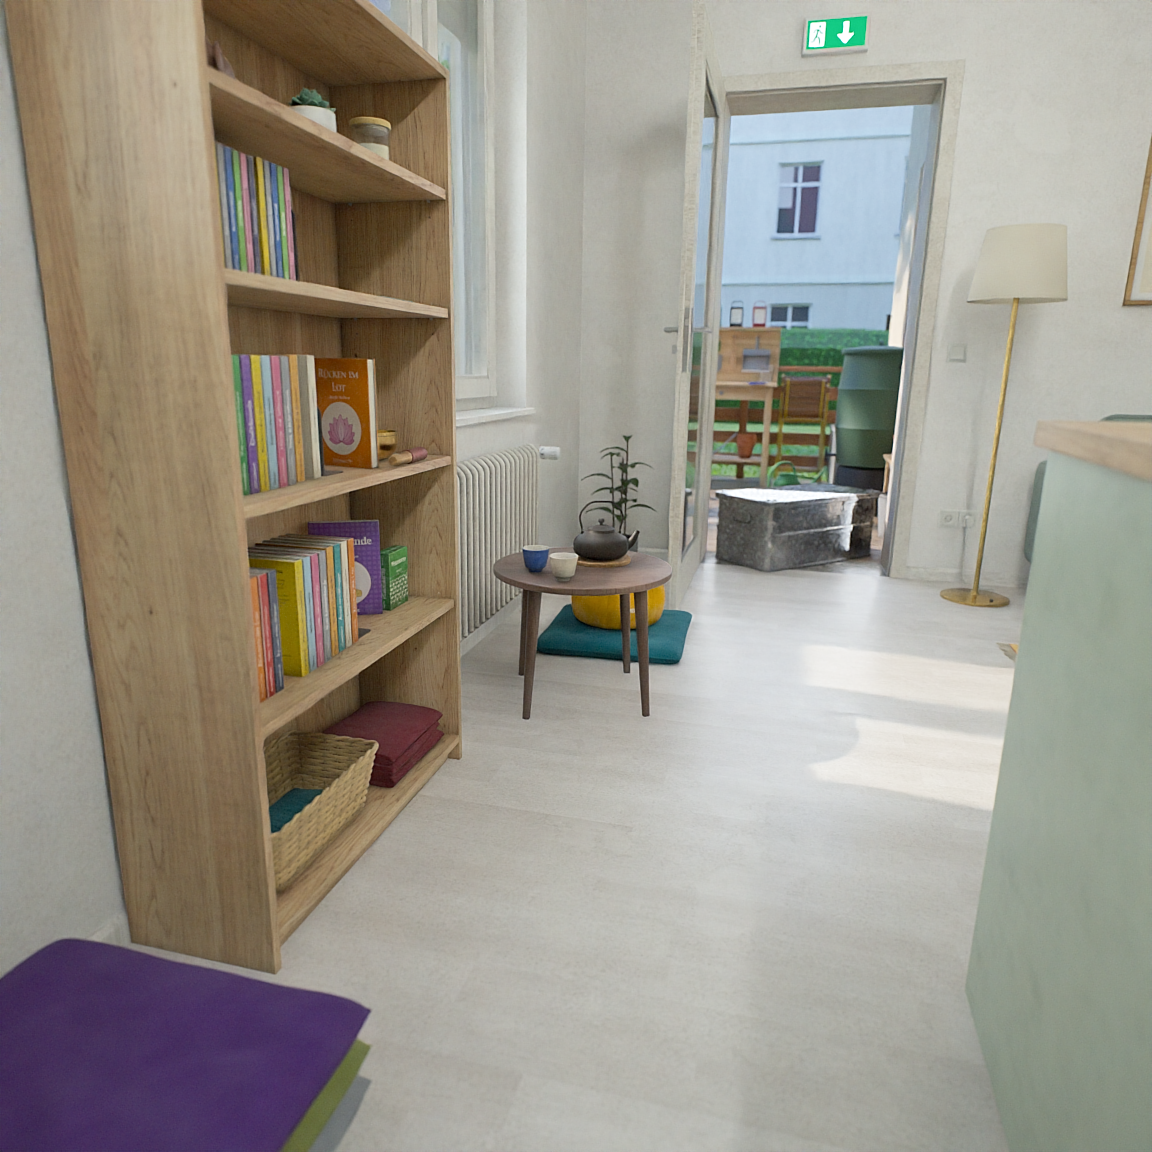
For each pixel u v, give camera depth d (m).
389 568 1.828
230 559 1.161
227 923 1.326
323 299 1.345
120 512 1.191
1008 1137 1.052
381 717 1.937
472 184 3.036
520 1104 1.100
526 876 1.592
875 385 5.422
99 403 1.156
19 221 1.111
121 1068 0.929
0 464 1.111
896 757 2.109
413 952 1.381
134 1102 0.885
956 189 3.533
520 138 3.078
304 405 1.412
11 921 1.182
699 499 3.955
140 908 1.368
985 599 3.538
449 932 1.432
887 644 2.986
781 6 3.540
